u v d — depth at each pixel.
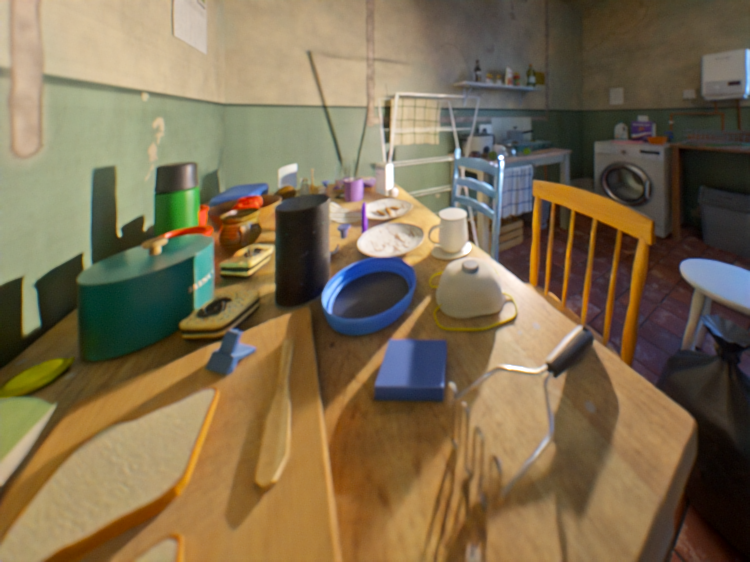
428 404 0.303
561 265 1.731
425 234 0.741
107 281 0.360
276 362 0.336
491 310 0.444
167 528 0.200
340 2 1.648
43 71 0.426
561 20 3.040
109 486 0.215
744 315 1.293
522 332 0.404
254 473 0.231
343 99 1.657
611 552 0.200
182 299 0.412
